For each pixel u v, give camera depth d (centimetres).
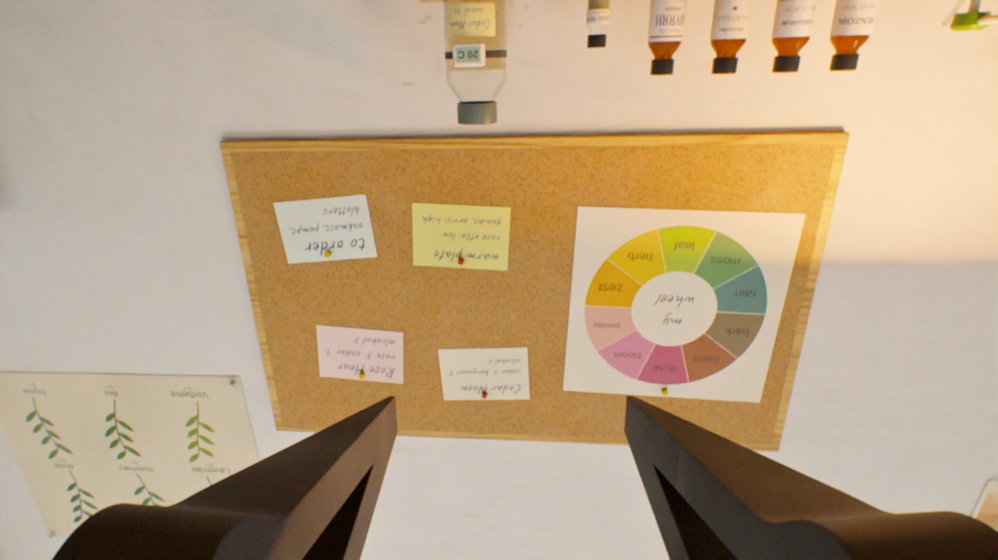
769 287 74.8
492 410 87.0
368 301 81.9
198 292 85.7
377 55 69.8
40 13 72.1
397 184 74.7
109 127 77.0
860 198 70.5
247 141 74.7
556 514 95.3
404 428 90.0
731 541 8.3
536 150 71.1
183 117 75.4
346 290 81.5
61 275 87.0
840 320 77.0
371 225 77.3
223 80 73.0
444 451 92.6
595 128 70.5
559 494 93.6
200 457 98.3
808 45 64.6
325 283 81.4
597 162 70.9
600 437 86.9
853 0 53.1
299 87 72.3
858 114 66.9
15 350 93.6
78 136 77.9
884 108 66.3
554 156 71.2
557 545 98.0
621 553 97.2
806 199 70.0
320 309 83.2
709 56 66.1
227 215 80.2
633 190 71.8
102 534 6.4
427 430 89.7
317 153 74.1
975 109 65.4
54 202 82.3
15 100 76.9
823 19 63.5
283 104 73.4
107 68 73.9
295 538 8.1
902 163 68.5
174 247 83.1
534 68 68.6
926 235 71.4
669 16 55.8
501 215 74.8
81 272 86.4
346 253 79.2
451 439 91.5
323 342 85.3
